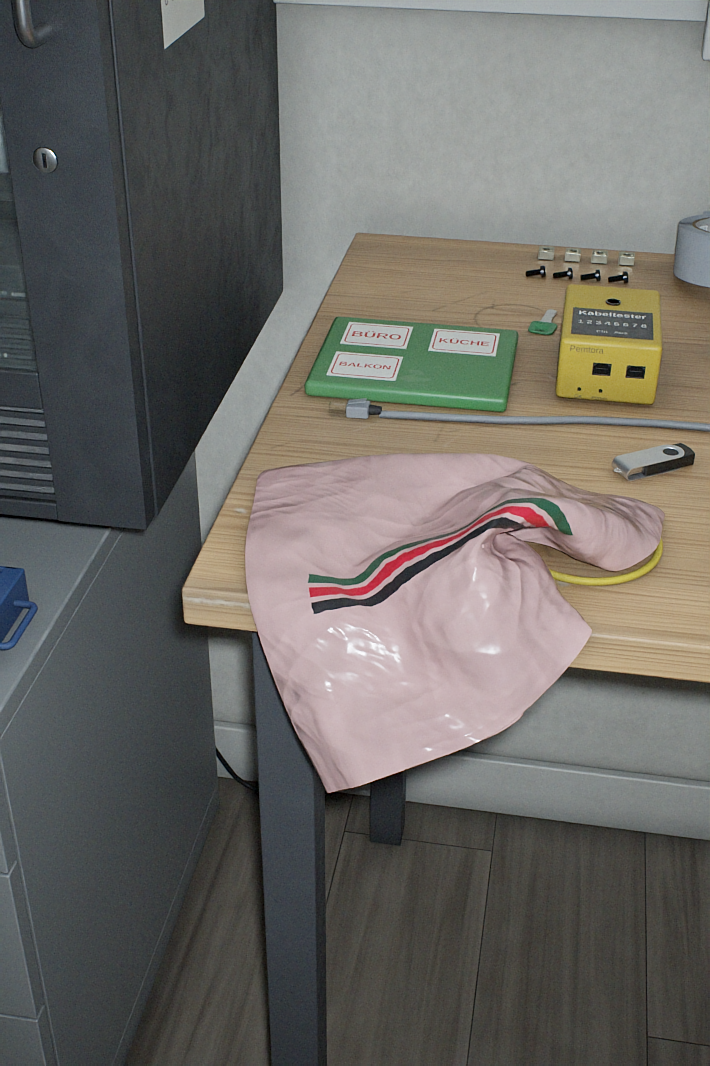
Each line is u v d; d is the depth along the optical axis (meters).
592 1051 1.432
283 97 1.284
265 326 1.421
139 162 0.898
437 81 1.250
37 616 1.083
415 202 1.317
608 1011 1.475
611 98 1.231
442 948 1.546
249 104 1.173
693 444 0.961
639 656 0.775
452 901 1.605
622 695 1.605
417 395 1.002
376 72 1.256
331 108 1.281
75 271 0.897
